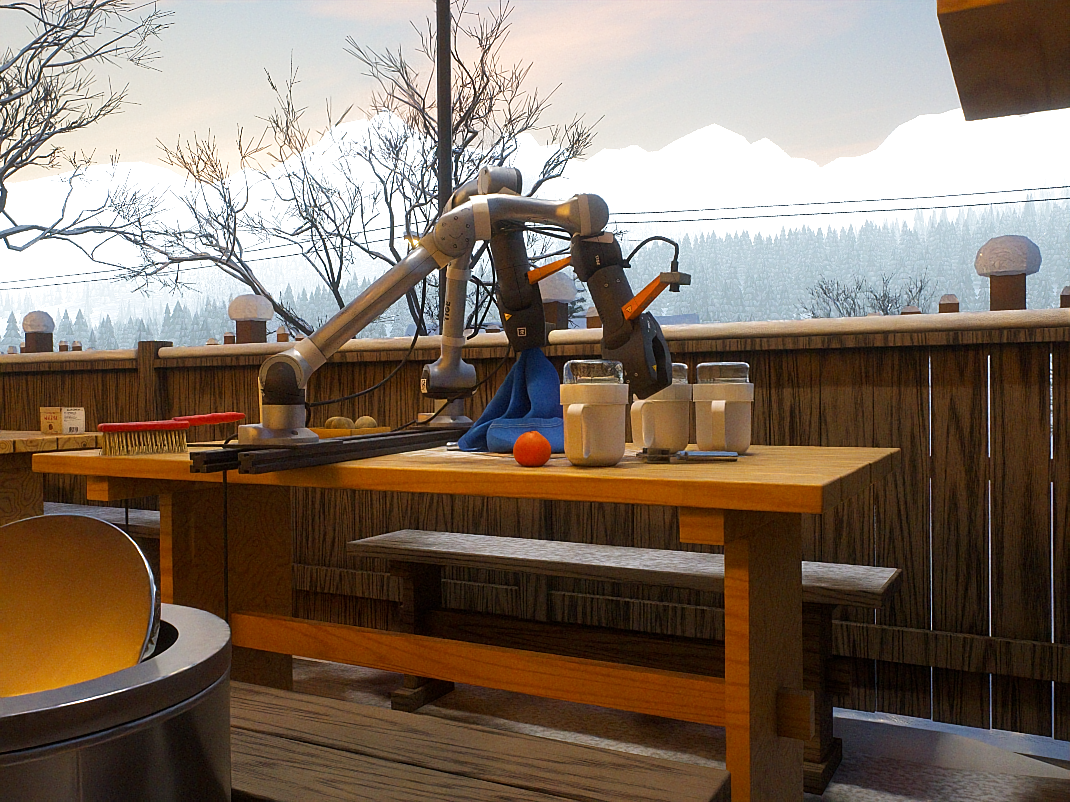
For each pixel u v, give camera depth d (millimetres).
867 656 2283
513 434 1668
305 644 1938
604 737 2321
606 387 1367
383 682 2778
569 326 35240
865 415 2307
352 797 957
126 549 839
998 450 2168
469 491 1339
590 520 2665
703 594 2509
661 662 2252
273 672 2149
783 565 1519
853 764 2142
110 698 680
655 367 1459
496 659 1719
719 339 2448
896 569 2114
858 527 2318
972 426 2195
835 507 2344
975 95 824
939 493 2231
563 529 2707
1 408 3969
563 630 2381
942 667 2203
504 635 2468
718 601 2490
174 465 1626
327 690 2709
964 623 2209
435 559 2425
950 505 2220
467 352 2796
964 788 2007
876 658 2273
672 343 2490
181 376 3448
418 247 1506
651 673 1577
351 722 1173
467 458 1578
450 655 1767
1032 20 655
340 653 1894
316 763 1045
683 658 2224
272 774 1016
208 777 776
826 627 2080
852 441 2322
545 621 2691
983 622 2189
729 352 2468
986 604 2186
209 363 3309
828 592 1938
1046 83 793
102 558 837
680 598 2540
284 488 2183
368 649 1860
